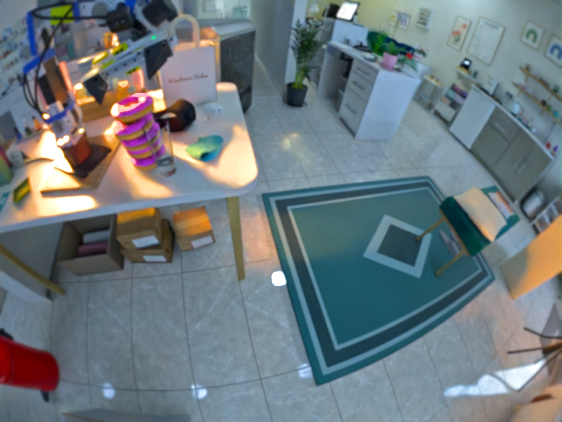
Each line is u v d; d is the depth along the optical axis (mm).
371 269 1217
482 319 1007
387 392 771
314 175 1682
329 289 1119
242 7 7745
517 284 1074
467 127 2447
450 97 2831
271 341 924
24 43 162
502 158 1983
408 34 3360
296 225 1362
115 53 247
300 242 1288
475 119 2275
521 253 1081
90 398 534
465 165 2238
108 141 551
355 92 1944
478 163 2379
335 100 2719
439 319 1022
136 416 526
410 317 1033
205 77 686
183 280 1056
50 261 852
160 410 619
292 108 2353
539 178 1530
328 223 1399
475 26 1910
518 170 1765
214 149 573
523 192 1728
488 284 1180
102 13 219
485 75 2151
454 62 2629
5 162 407
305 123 2187
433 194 1737
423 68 3080
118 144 546
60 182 426
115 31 230
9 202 358
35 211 367
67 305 800
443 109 2948
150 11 264
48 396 401
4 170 368
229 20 1342
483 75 2186
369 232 1389
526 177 1658
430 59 3104
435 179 1902
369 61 1669
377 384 802
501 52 1700
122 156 533
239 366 829
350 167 1806
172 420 541
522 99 1668
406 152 2126
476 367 796
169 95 677
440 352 893
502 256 1369
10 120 1183
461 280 1199
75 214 400
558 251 723
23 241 640
